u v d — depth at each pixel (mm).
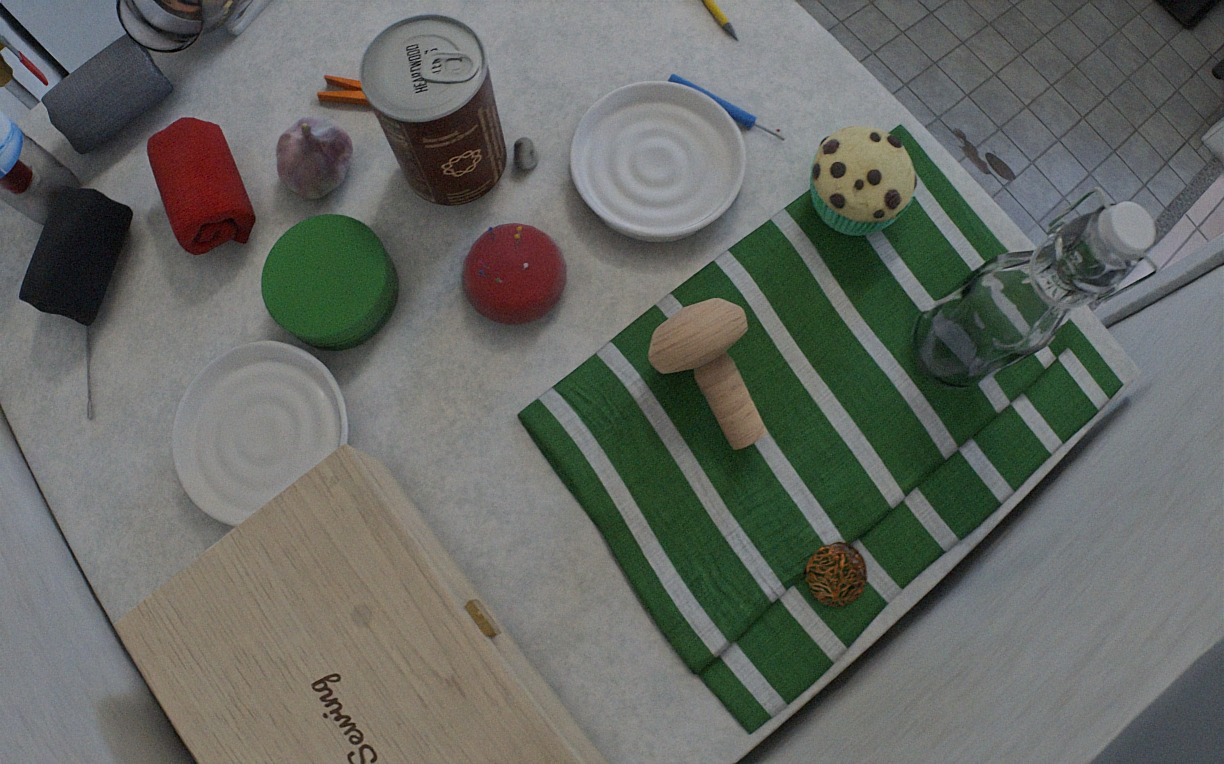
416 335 526
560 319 529
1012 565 446
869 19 1648
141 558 488
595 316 529
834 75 577
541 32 586
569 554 491
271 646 398
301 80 577
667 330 471
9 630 382
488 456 506
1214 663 148
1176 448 391
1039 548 435
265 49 585
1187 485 343
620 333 525
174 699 390
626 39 585
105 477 501
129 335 526
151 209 551
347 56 582
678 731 464
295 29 590
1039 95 1608
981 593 447
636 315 529
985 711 317
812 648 474
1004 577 440
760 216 548
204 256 541
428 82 448
